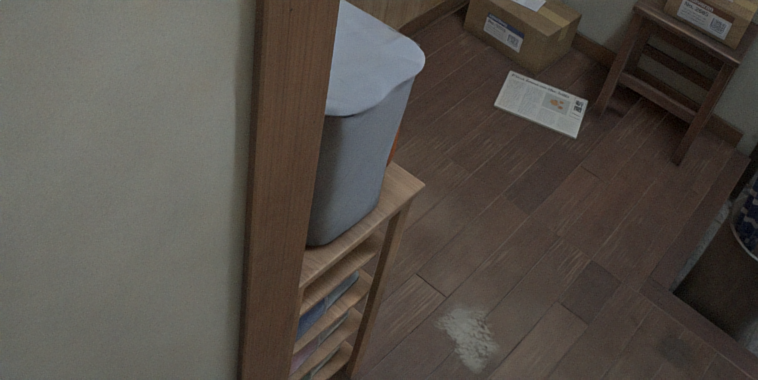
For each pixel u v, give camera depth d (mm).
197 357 960
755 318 1683
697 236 1901
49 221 600
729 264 1629
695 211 1964
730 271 1630
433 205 1970
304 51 696
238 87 678
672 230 1916
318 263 1075
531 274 1817
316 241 1076
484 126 2183
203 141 689
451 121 2195
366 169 1020
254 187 783
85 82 539
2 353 656
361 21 980
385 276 1348
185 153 680
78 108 550
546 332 1702
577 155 2108
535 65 2333
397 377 1626
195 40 598
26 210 573
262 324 1015
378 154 1018
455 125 2183
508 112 2227
